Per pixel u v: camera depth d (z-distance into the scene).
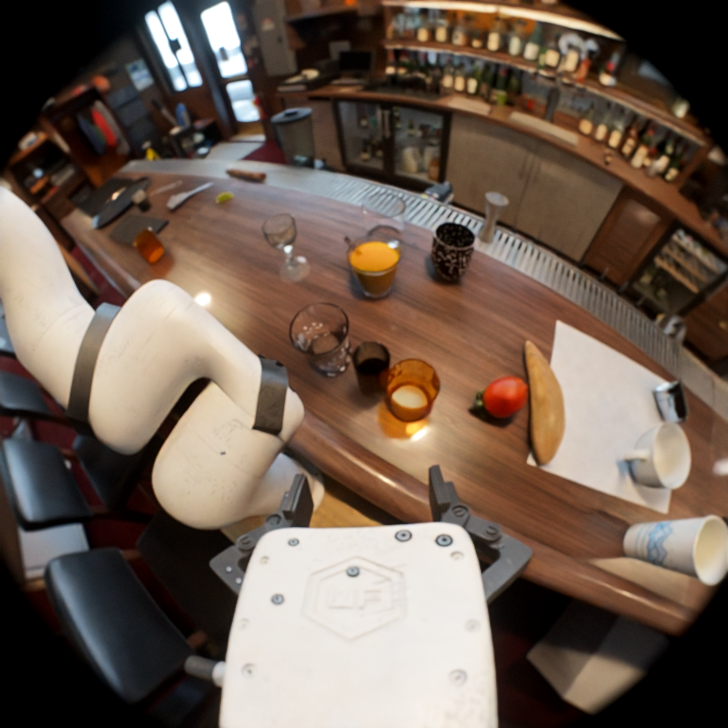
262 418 0.226
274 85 2.236
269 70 1.967
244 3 1.324
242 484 0.228
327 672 0.057
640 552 0.264
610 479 0.362
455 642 0.065
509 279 0.531
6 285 0.104
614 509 0.340
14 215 0.097
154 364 0.185
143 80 2.343
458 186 1.948
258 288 0.560
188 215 0.719
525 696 0.780
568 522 0.347
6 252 0.096
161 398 0.199
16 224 0.099
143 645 0.356
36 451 0.571
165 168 0.974
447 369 0.465
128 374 0.172
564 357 0.458
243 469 0.226
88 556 0.445
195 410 0.228
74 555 0.411
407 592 0.088
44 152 1.845
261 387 0.230
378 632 0.072
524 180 1.567
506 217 1.932
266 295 0.550
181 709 0.511
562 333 0.477
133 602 0.441
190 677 0.676
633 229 1.265
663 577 0.264
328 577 0.099
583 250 1.693
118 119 2.220
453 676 0.053
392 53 1.434
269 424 0.228
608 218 1.348
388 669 0.057
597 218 1.411
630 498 0.341
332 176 0.721
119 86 2.130
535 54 0.980
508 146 1.416
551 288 0.519
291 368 0.484
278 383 0.239
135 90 2.308
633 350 0.451
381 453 0.421
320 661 0.061
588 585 0.284
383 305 0.521
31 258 0.117
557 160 1.282
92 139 2.112
